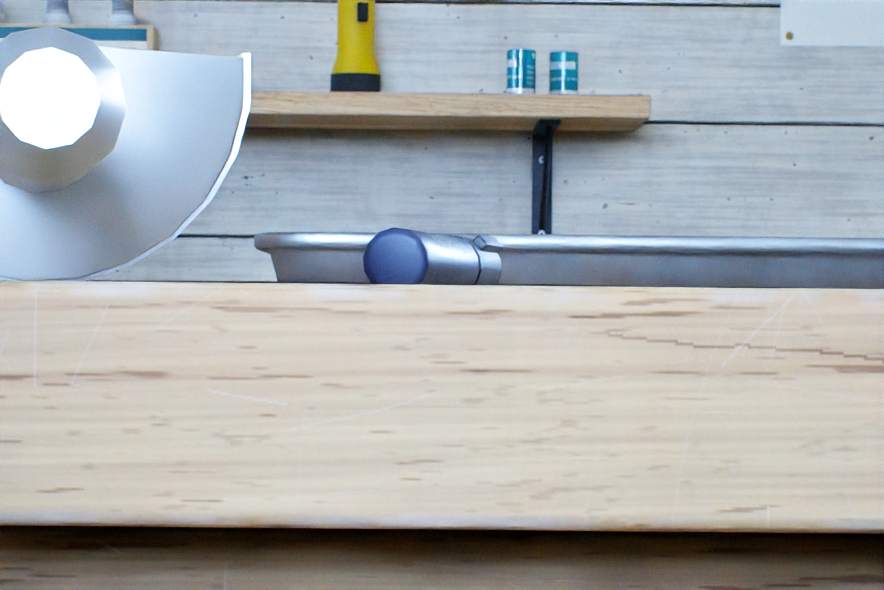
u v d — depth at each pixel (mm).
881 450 382
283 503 381
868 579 422
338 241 932
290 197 2942
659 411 382
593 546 422
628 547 422
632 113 2734
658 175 2947
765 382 382
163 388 381
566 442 382
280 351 382
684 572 422
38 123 388
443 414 382
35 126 388
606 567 422
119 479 381
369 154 2944
